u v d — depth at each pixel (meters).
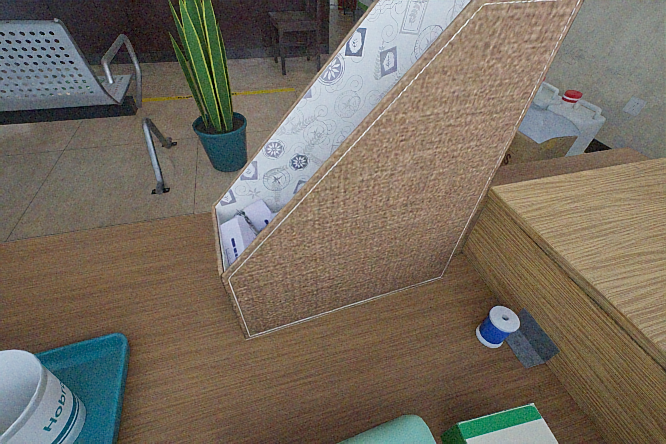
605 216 0.318
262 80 2.870
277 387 0.298
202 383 0.299
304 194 0.214
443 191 0.267
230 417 0.279
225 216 0.317
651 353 0.226
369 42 0.246
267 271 0.260
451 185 0.265
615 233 0.301
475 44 0.180
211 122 1.669
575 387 0.293
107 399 0.284
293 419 0.279
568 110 1.713
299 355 0.320
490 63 0.193
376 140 0.203
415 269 0.350
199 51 1.374
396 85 0.182
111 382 0.294
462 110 0.211
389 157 0.218
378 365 0.315
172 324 0.340
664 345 0.221
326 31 3.327
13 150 1.917
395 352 0.325
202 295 0.367
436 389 0.300
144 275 0.386
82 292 0.366
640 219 0.316
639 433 0.246
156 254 0.410
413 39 0.257
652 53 1.687
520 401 0.296
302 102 0.261
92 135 2.074
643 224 0.311
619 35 1.813
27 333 0.330
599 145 1.999
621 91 1.845
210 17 1.292
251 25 3.109
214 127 1.687
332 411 0.284
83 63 1.224
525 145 1.568
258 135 2.145
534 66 0.207
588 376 0.278
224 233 0.286
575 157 0.612
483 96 0.209
